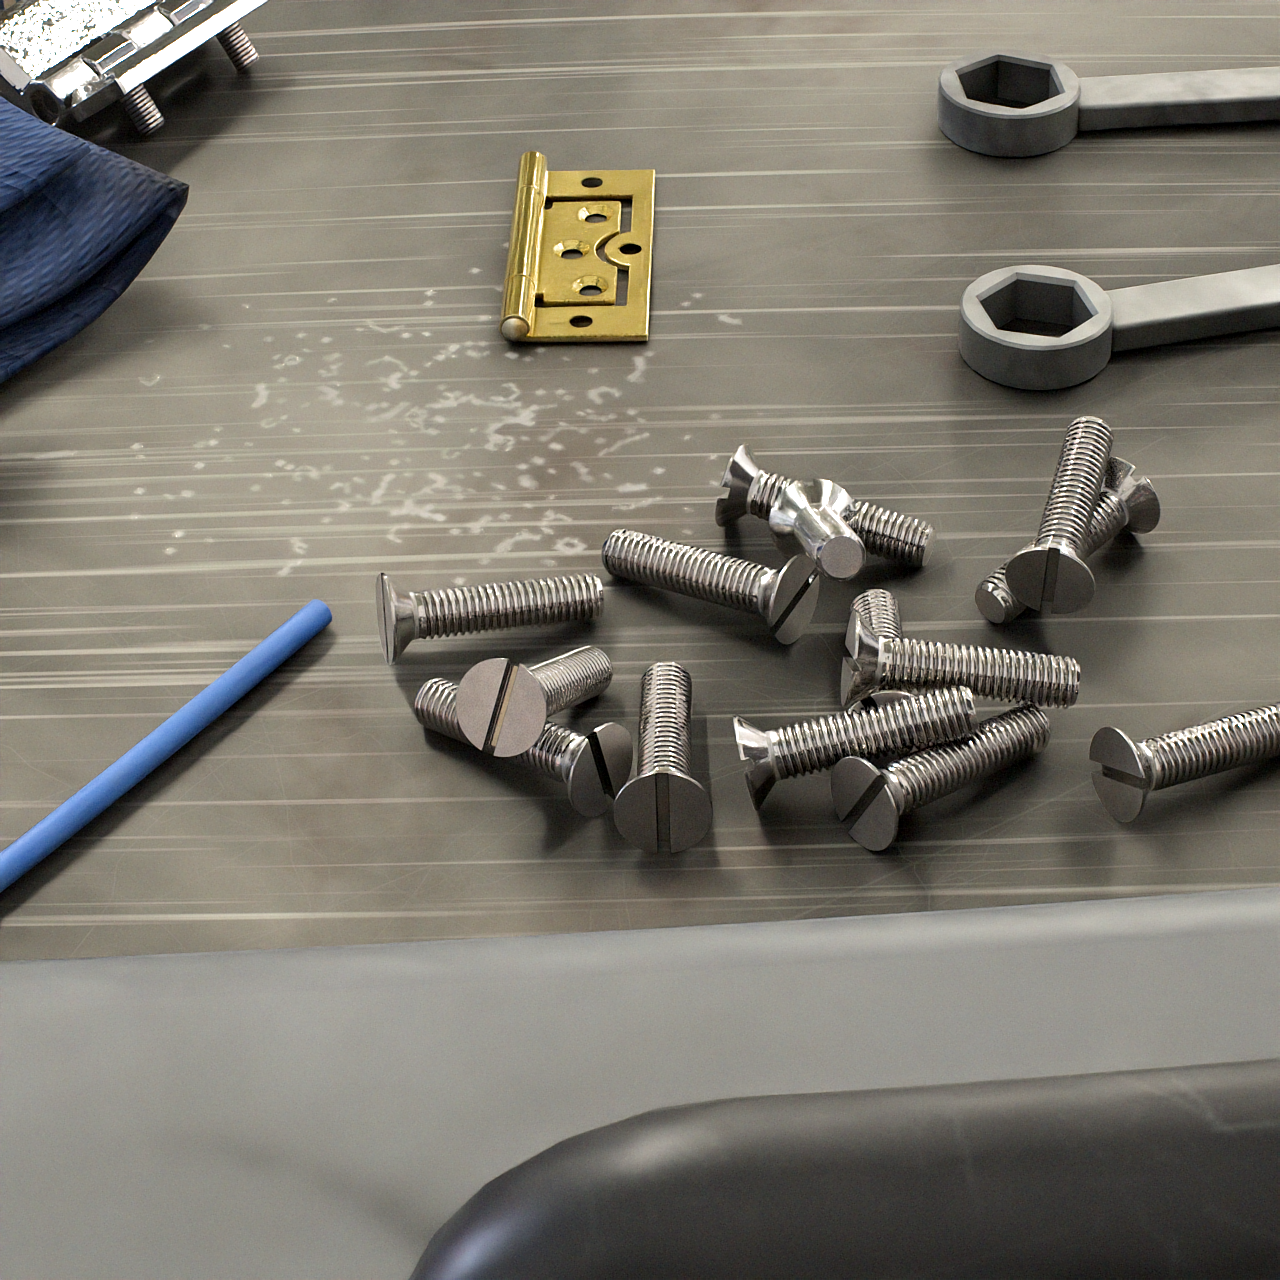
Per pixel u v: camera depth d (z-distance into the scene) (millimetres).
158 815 454
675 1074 227
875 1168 168
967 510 506
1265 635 478
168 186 558
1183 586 488
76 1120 225
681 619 486
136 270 557
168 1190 219
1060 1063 226
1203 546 496
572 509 510
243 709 472
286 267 574
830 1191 167
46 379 547
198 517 512
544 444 525
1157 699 466
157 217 559
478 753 462
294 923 435
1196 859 438
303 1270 213
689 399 534
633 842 442
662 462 520
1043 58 610
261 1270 213
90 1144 223
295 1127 224
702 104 618
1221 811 446
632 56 635
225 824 452
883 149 601
